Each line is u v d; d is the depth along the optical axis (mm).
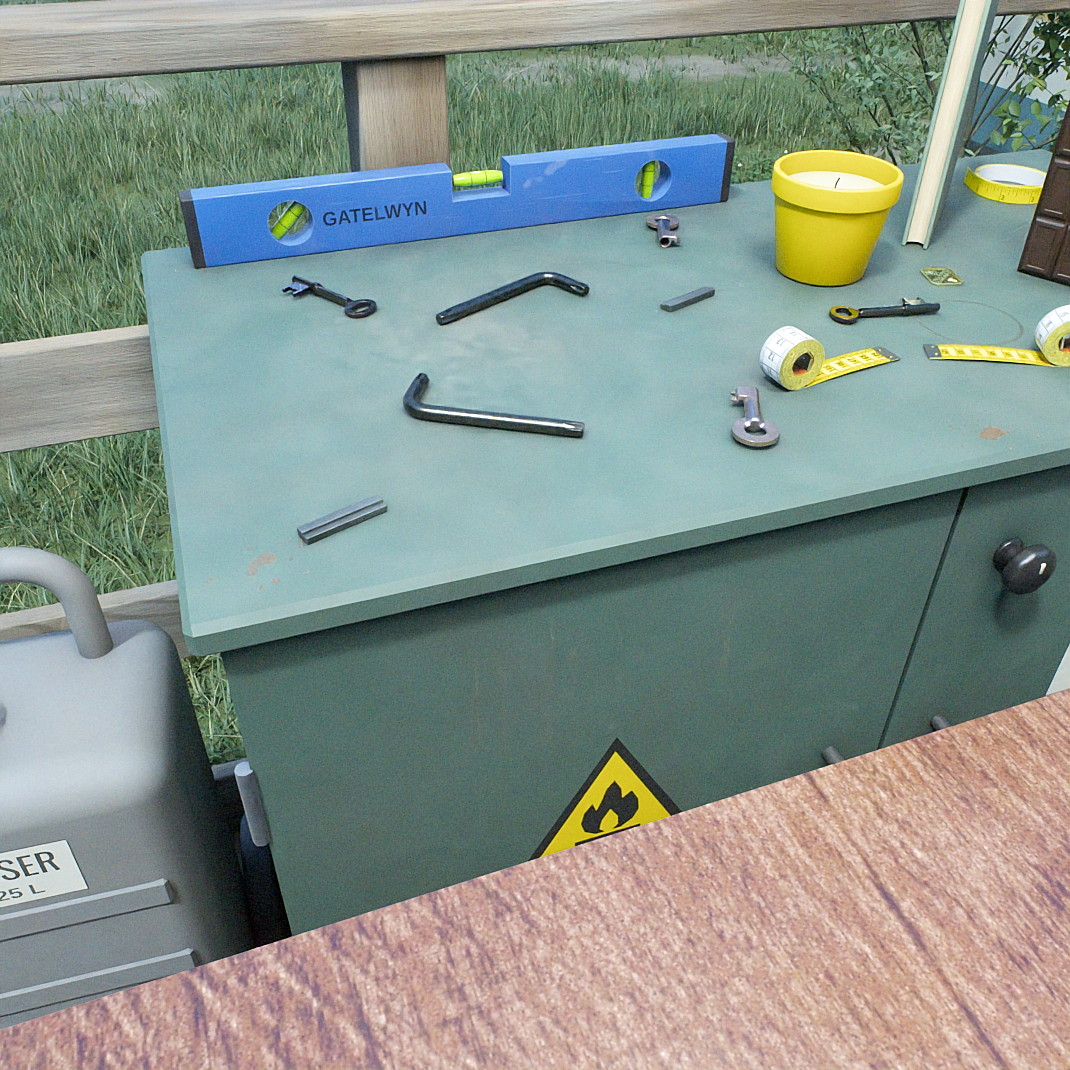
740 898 295
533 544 492
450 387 612
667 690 597
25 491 2635
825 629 614
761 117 5404
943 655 676
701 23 802
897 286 737
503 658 533
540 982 274
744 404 588
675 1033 264
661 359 644
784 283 739
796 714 658
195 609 452
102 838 727
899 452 561
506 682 545
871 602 614
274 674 485
